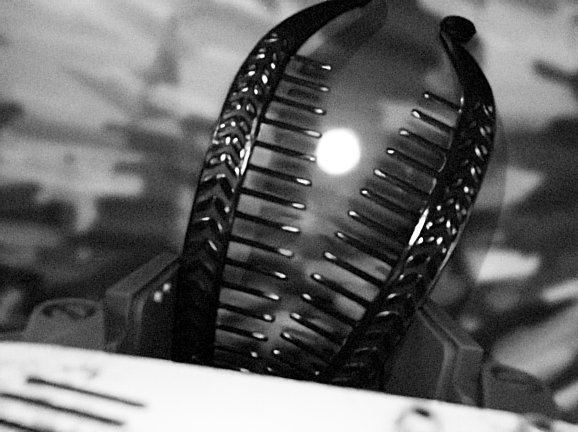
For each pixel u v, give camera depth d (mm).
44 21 124
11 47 125
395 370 112
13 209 130
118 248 129
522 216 121
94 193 128
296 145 123
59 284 132
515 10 115
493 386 71
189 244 106
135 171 127
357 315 127
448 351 83
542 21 115
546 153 119
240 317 129
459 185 102
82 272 131
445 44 112
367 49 119
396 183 103
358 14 118
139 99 124
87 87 125
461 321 125
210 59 122
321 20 107
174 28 121
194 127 124
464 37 113
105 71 124
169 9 121
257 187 125
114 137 126
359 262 125
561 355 124
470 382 82
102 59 124
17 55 125
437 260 103
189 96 123
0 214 131
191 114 124
